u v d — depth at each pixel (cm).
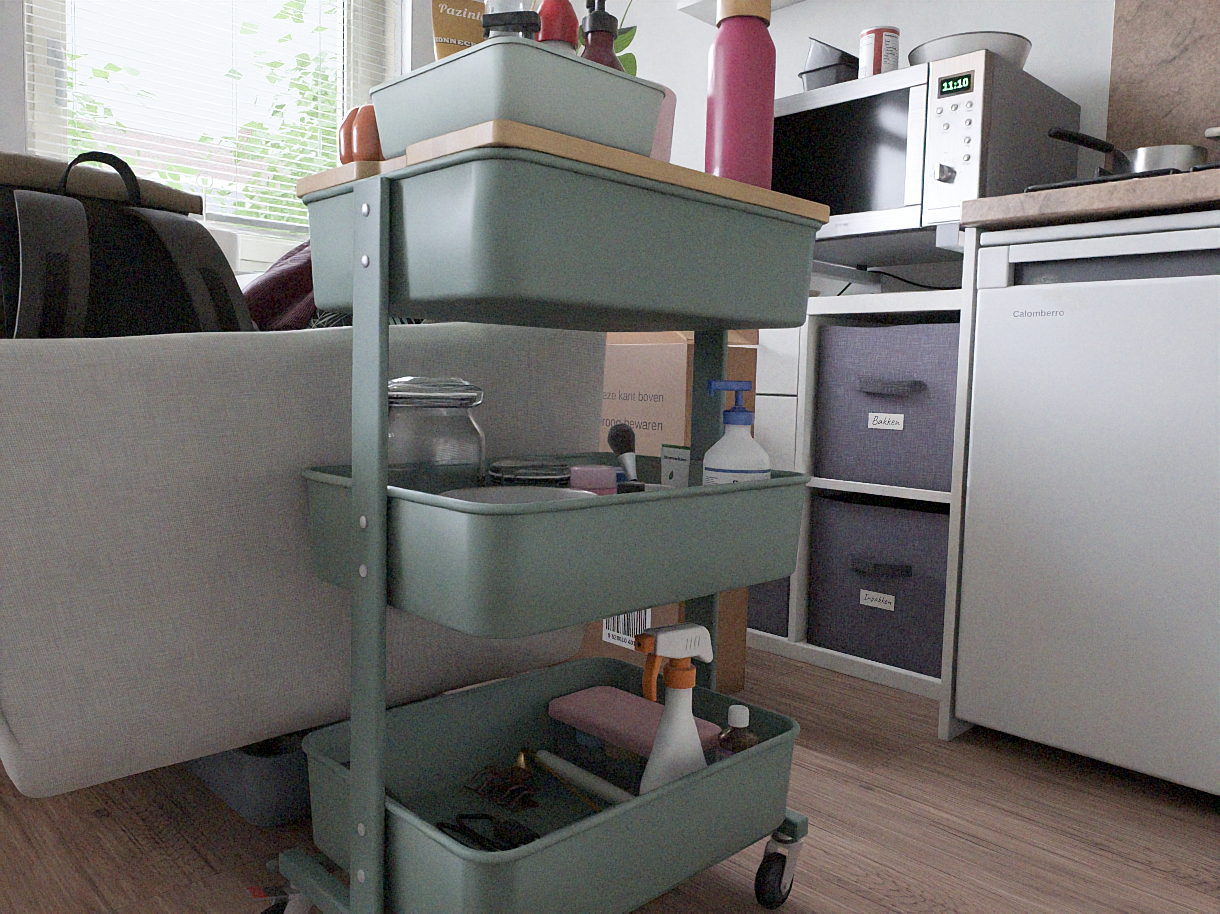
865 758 145.1
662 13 269.2
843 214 175.6
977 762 144.6
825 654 189.8
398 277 77.5
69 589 82.9
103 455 83.4
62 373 80.5
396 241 77.3
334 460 99.4
